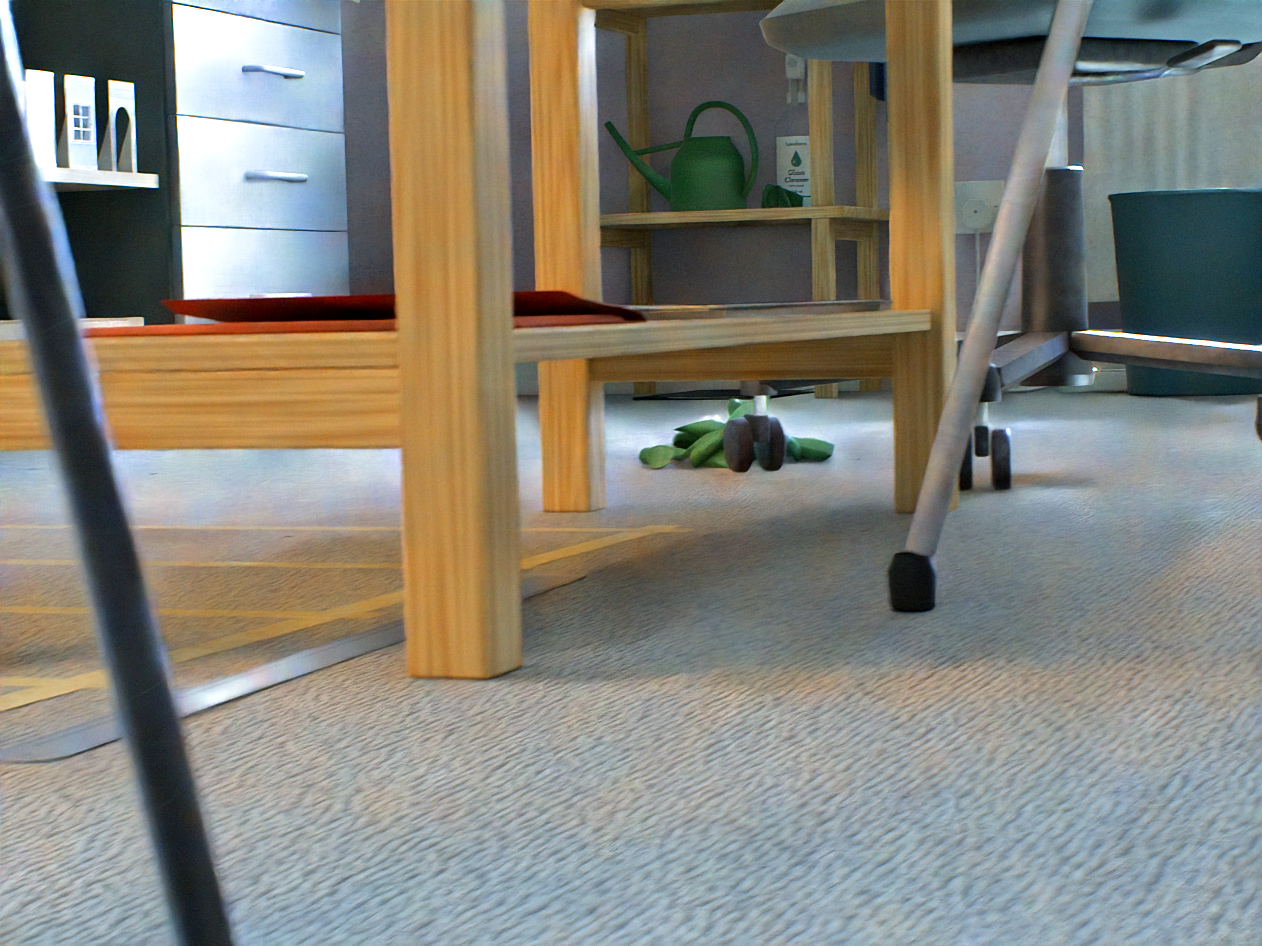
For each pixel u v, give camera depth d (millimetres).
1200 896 718
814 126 4188
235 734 1031
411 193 1155
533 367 4712
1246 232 3908
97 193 3636
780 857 780
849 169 4509
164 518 2113
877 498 2134
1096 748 952
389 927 705
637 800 874
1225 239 3902
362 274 4828
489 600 1159
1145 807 842
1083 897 720
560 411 2063
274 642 1312
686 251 4617
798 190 4412
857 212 4253
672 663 1200
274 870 780
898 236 1963
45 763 976
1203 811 834
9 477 2695
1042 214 2420
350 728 1038
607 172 4656
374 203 4810
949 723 1014
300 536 1915
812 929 691
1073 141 4379
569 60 2040
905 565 1360
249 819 859
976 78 2417
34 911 735
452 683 1154
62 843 828
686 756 956
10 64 584
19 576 1675
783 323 1608
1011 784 886
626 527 1922
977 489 2204
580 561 1680
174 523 2061
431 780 921
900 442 1973
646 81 4585
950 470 1353
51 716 1090
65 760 982
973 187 4431
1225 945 665
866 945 673
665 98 4610
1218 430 3003
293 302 1424
